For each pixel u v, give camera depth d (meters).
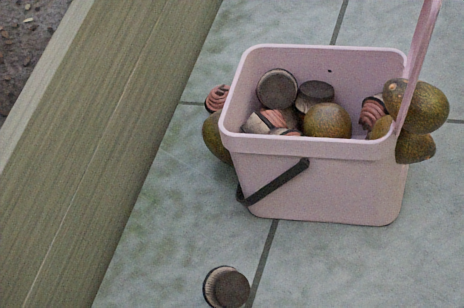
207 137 1.803
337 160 1.621
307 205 1.713
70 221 1.618
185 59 2.000
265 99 1.733
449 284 1.616
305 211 1.725
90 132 1.659
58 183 1.573
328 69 1.756
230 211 1.789
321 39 2.035
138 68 1.807
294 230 1.739
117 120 1.746
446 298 1.600
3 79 1.600
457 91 1.883
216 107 1.896
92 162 1.673
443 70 1.924
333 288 1.650
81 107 1.624
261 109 1.795
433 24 1.390
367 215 1.696
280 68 1.757
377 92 1.765
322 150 1.605
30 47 1.640
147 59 1.839
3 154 1.442
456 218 1.697
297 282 1.669
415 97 1.541
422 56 1.432
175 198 1.829
